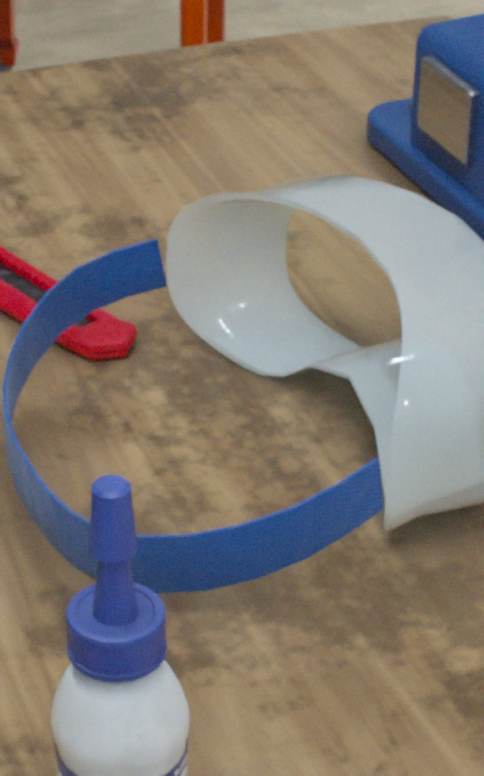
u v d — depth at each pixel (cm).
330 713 47.5
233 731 46.9
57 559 53.3
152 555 50.3
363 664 49.3
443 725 47.1
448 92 71.8
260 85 86.5
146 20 351.3
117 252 61.7
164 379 62.5
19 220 73.2
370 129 79.8
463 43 72.6
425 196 75.8
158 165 78.1
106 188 76.0
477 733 46.8
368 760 45.9
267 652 49.8
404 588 52.4
